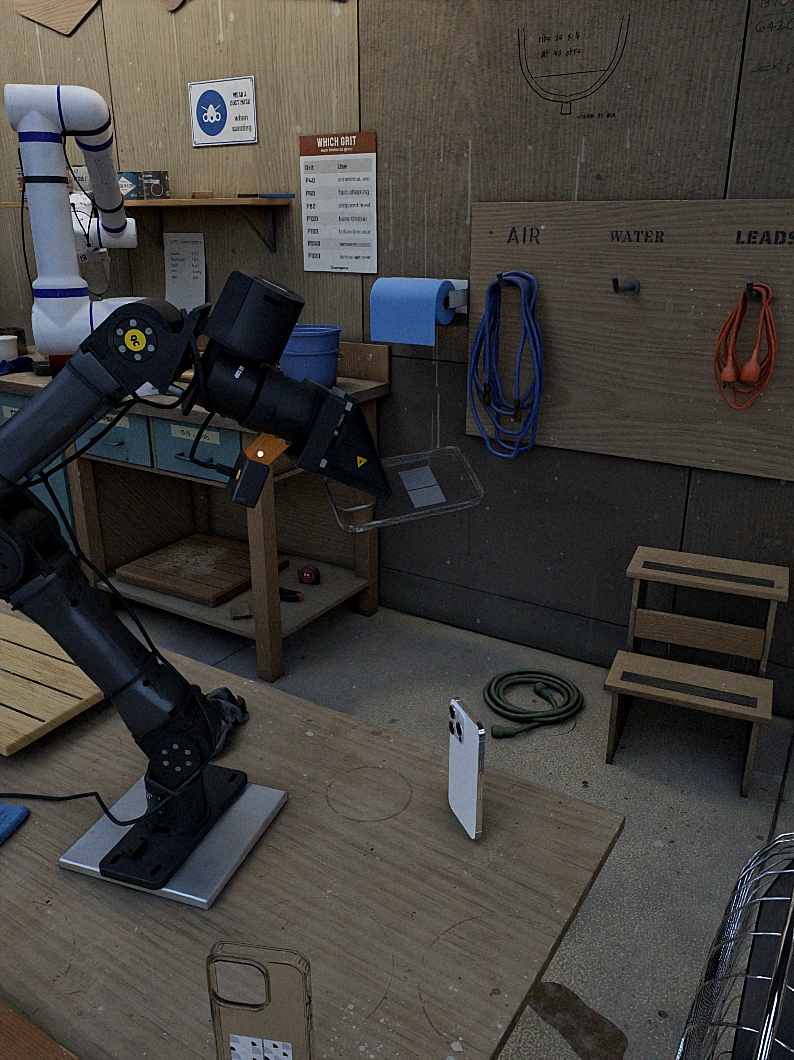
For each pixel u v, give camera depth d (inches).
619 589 102.50
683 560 90.78
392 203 103.38
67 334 98.87
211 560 121.01
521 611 111.06
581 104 88.20
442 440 109.71
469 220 98.68
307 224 110.71
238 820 36.43
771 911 17.94
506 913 32.14
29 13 125.65
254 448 30.40
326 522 122.39
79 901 32.75
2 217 143.69
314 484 121.44
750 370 81.43
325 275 111.81
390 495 31.93
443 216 100.28
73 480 113.30
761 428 87.43
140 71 118.26
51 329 98.30
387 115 100.27
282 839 36.00
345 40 100.28
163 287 128.33
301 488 123.03
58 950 30.55
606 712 97.67
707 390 89.19
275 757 41.49
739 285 84.50
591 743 91.90
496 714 97.31
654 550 93.54
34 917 32.00
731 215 83.01
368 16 97.86
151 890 32.97
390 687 102.97
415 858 34.92
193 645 113.21
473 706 98.92
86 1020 27.88
